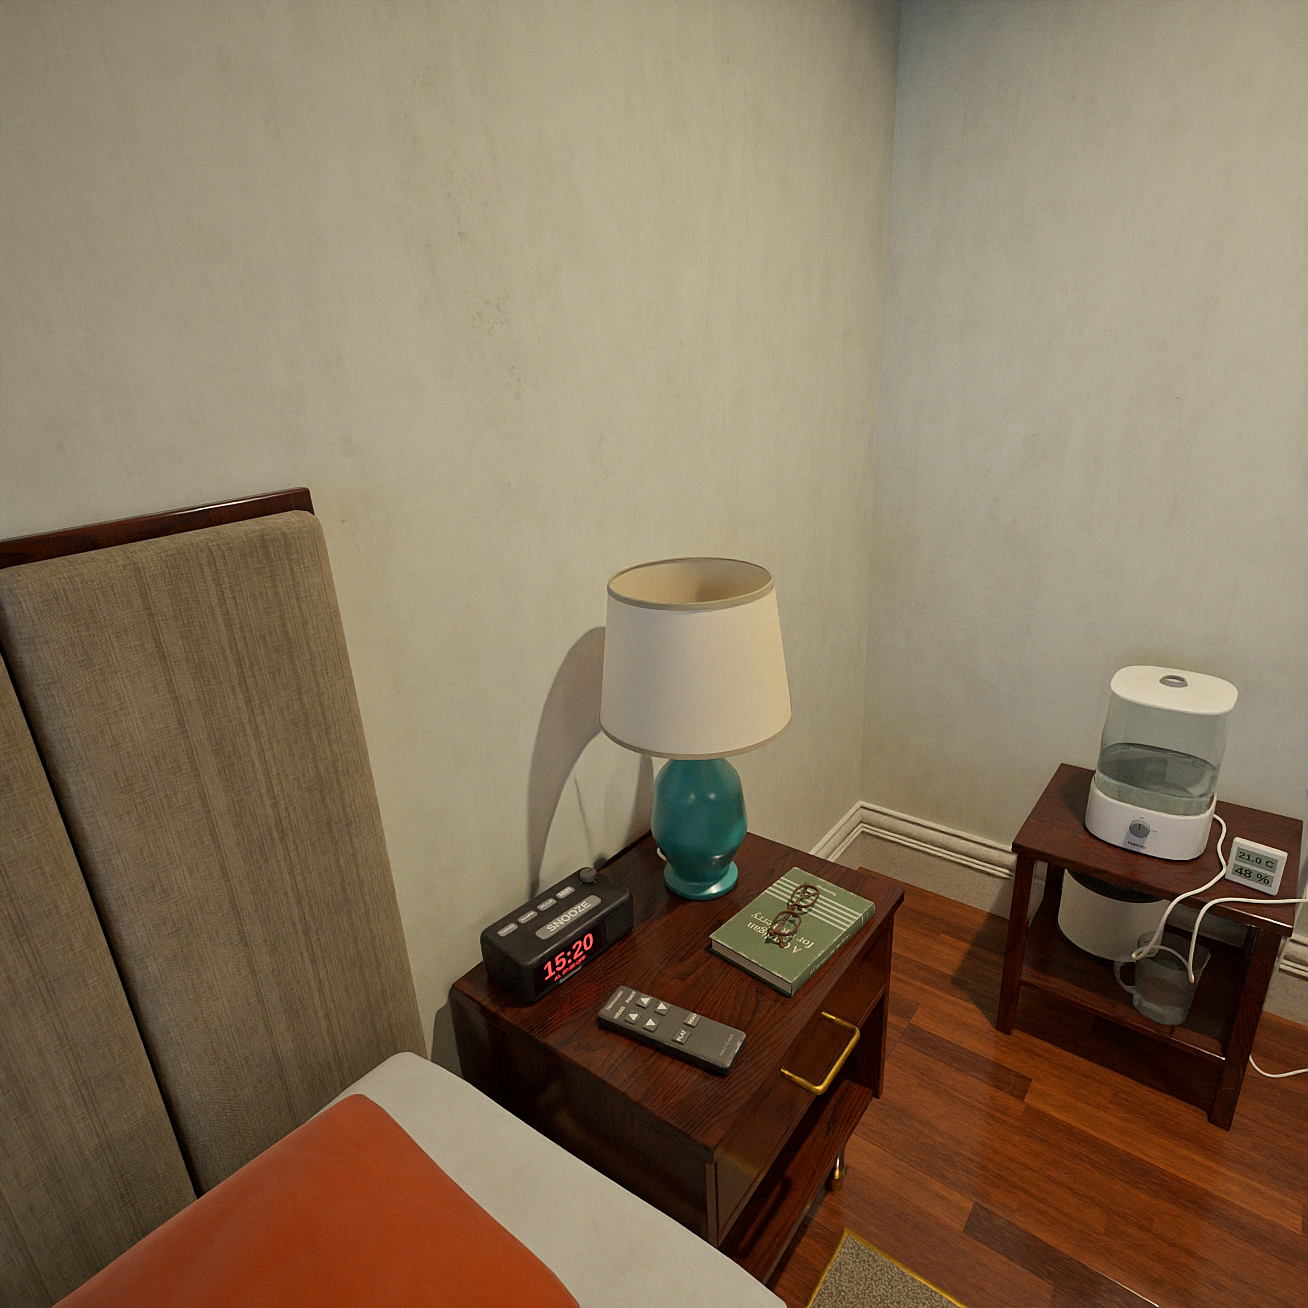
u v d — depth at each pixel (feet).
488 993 3.405
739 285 4.293
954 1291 4.124
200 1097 2.538
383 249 2.691
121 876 2.232
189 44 2.170
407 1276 1.651
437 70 2.729
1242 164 4.387
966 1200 4.531
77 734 2.083
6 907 2.036
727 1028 3.102
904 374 5.749
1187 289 4.681
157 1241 1.763
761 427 4.725
